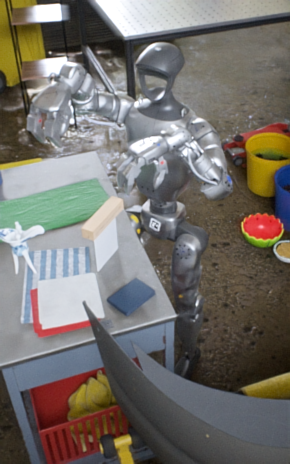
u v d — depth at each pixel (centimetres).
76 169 193.2
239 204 314.8
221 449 102.3
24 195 182.4
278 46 477.2
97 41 492.4
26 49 423.2
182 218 191.7
